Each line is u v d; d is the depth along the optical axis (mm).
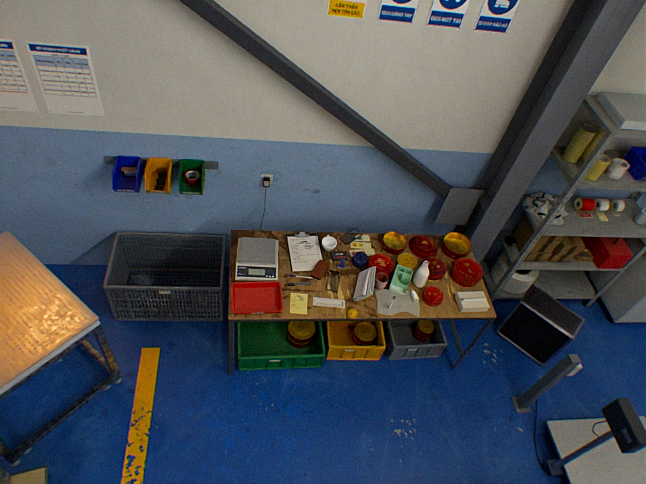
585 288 4187
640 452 3321
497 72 2812
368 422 3290
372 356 3578
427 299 3039
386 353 3642
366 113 2943
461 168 3375
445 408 3439
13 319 2553
